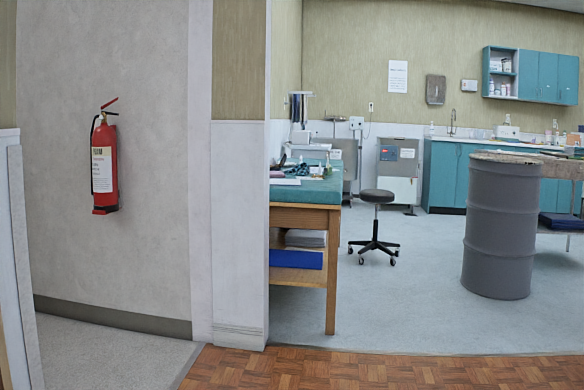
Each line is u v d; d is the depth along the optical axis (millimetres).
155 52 2166
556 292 2985
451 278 3367
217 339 2309
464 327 2521
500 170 2822
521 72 5566
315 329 2537
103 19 2185
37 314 2469
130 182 2282
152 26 2150
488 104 6010
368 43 6172
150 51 2169
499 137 5673
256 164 2155
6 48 747
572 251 4035
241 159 2163
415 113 6202
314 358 2215
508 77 5897
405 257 3914
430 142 5715
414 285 3231
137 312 2383
